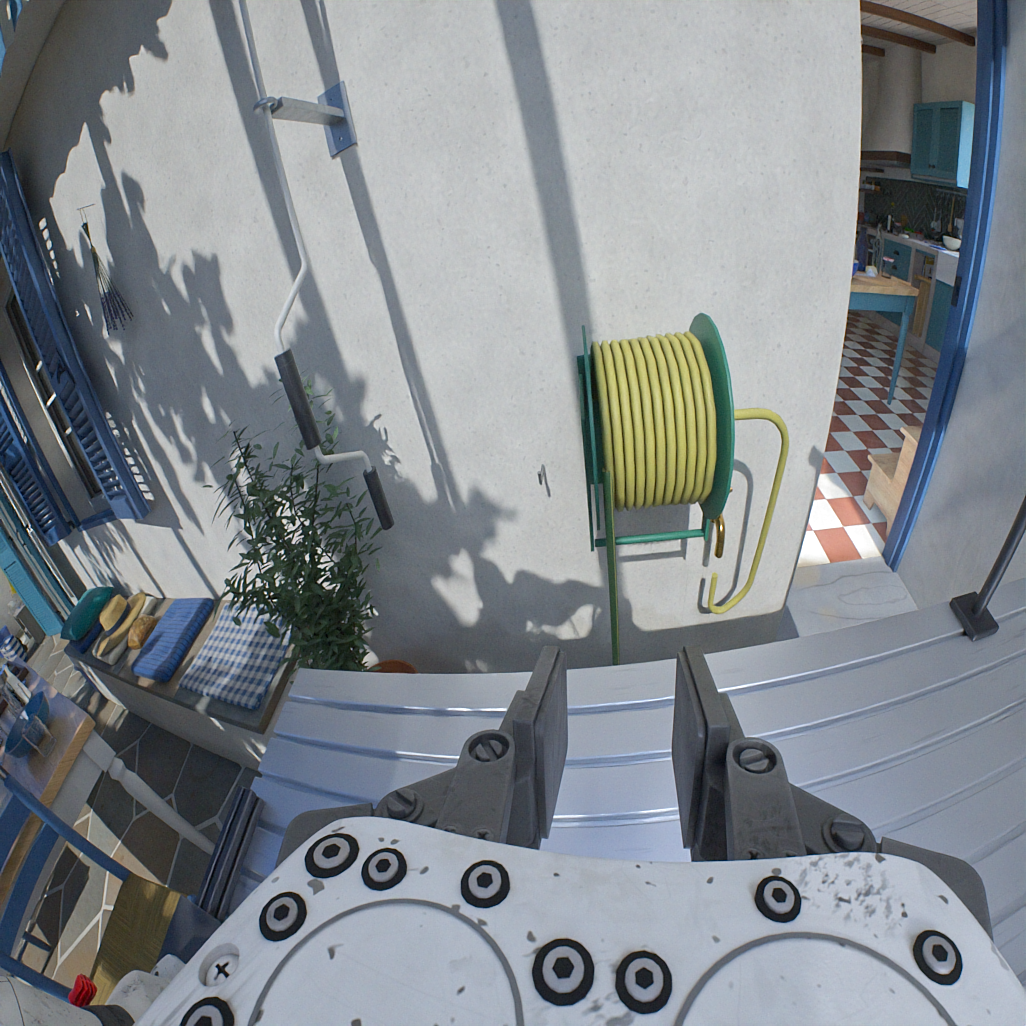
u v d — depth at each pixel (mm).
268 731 1060
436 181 647
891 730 290
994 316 641
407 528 1107
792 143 493
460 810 62
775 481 693
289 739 485
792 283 622
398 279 757
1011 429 636
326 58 525
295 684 539
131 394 999
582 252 684
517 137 591
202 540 1326
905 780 253
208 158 621
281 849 59
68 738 666
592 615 1174
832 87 417
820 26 369
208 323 844
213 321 840
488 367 835
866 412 2168
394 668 1318
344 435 976
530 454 930
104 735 1619
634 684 435
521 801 77
